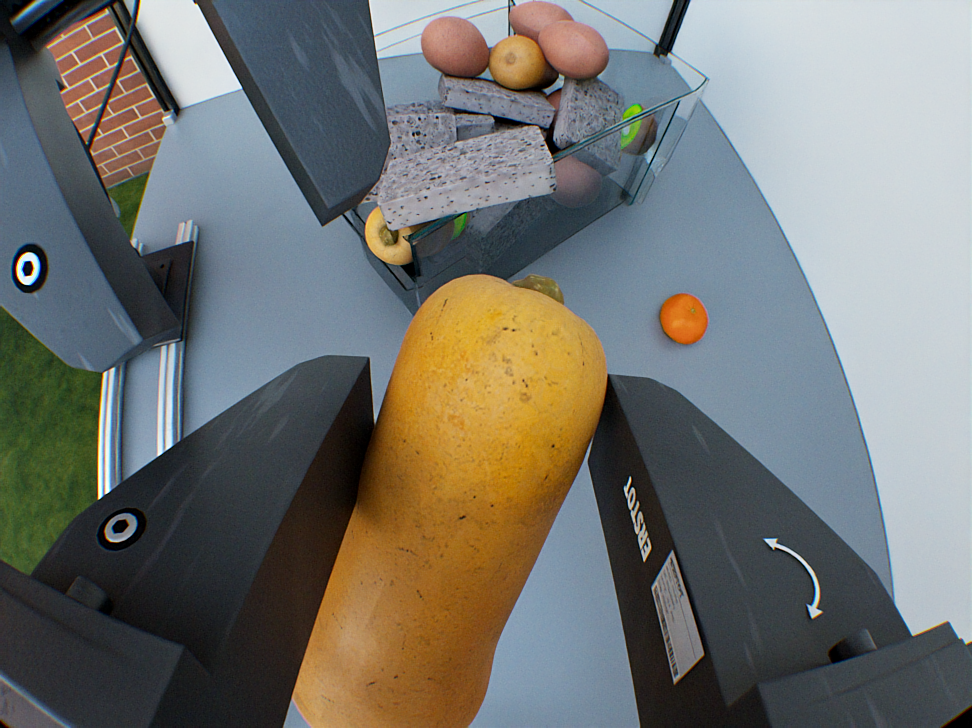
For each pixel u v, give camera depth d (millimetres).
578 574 360
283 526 53
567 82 394
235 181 493
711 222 497
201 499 54
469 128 368
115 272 59
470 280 86
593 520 376
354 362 92
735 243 488
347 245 461
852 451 404
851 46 287
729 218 502
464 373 75
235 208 477
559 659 333
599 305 448
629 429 77
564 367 76
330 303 437
